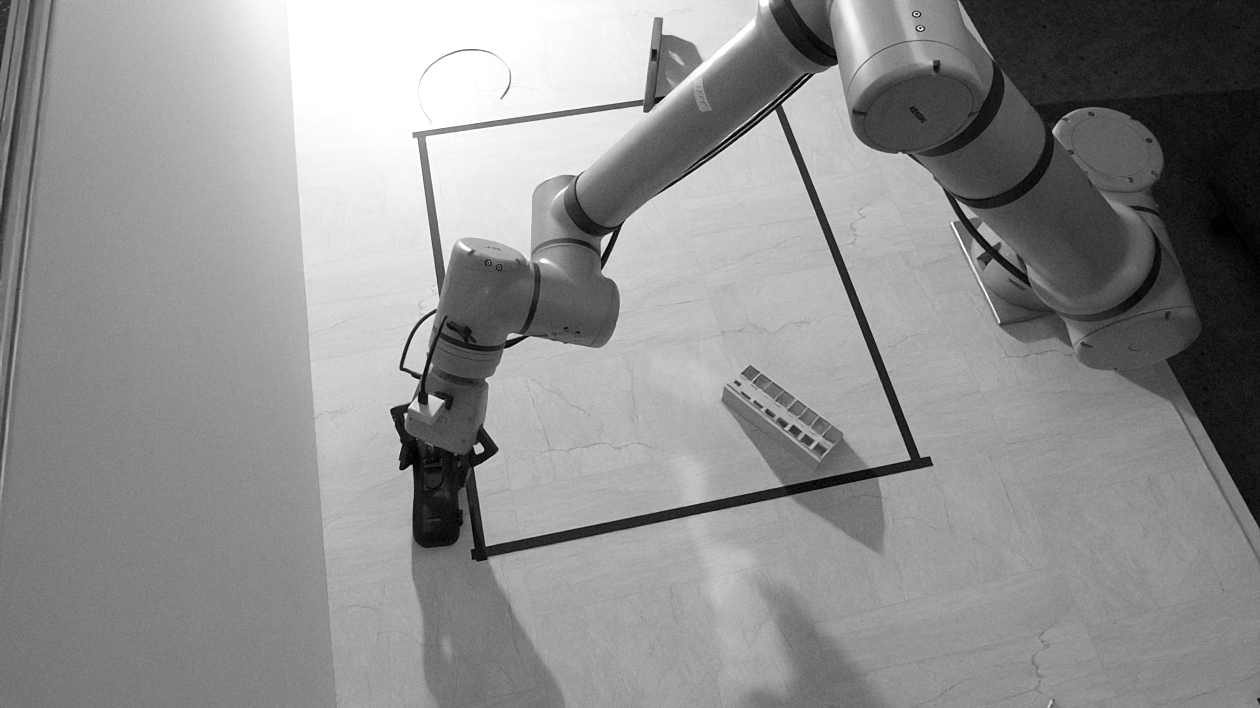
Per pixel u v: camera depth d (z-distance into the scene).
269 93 1.501
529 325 1.218
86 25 0.790
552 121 1.678
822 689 1.209
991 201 0.978
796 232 1.566
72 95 0.736
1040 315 1.483
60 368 0.634
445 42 1.772
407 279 1.509
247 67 1.377
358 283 1.504
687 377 1.429
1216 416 2.274
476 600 1.259
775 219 1.578
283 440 1.187
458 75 1.730
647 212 1.581
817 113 1.697
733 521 1.319
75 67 0.751
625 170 1.176
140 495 0.725
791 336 1.467
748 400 1.363
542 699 1.199
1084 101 2.781
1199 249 2.520
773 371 1.437
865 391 1.422
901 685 1.213
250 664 0.901
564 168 1.625
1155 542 1.311
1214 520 1.328
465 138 1.656
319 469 1.348
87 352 0.680
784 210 1.588
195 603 0.794
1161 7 2.992
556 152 1.643
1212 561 1.298
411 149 1.642
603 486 1.342
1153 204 1.260
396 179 1.609
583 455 1.365
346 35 1.778
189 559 0.800
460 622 1.245
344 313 1.476
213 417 0.935
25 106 0.619
